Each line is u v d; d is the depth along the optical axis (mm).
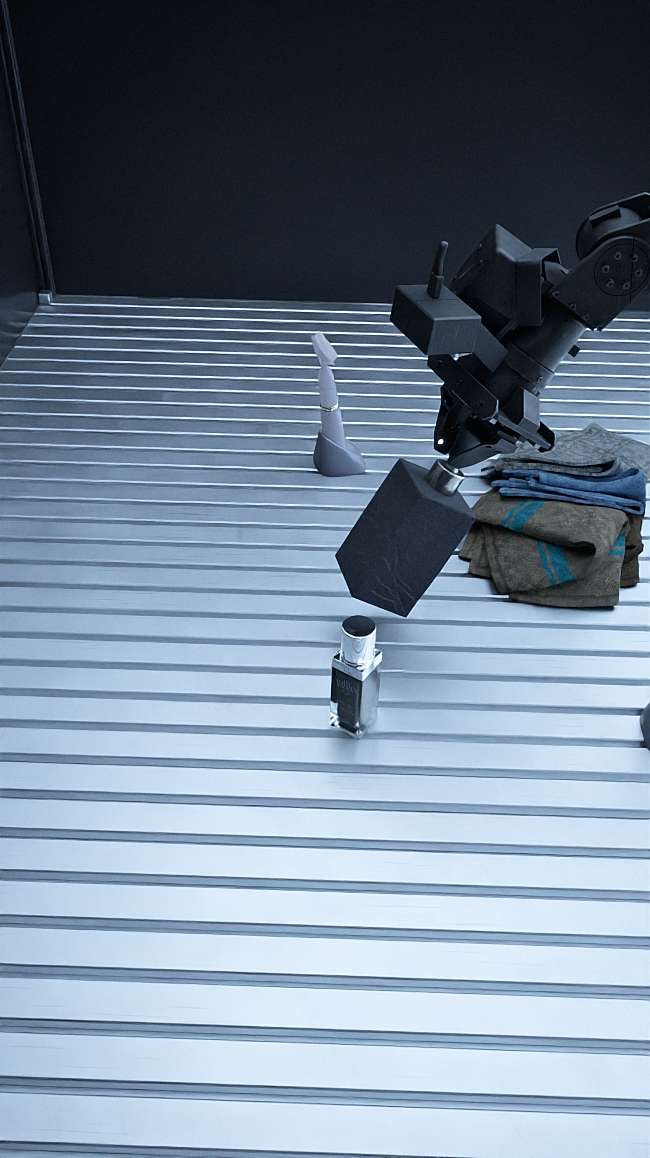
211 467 1215
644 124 1410
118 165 1469
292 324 1534
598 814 821
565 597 1013
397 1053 657
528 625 1001
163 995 685
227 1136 615
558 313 803
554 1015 679
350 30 1342
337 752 859
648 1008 684
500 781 837
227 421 1307
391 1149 611
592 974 703
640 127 1413
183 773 838
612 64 1360
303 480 1193
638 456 1203
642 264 753
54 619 989
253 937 721
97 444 1249
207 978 705
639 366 1451
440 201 1490
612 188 1470
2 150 1386
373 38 1347
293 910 739
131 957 707
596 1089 641
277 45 1357
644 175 1456
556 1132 620
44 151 1458
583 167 1451
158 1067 647
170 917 732
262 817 804
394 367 1427
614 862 776
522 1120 625
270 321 1547
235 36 1351
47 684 918
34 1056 651
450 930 728
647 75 1368
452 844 789
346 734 883
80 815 803
